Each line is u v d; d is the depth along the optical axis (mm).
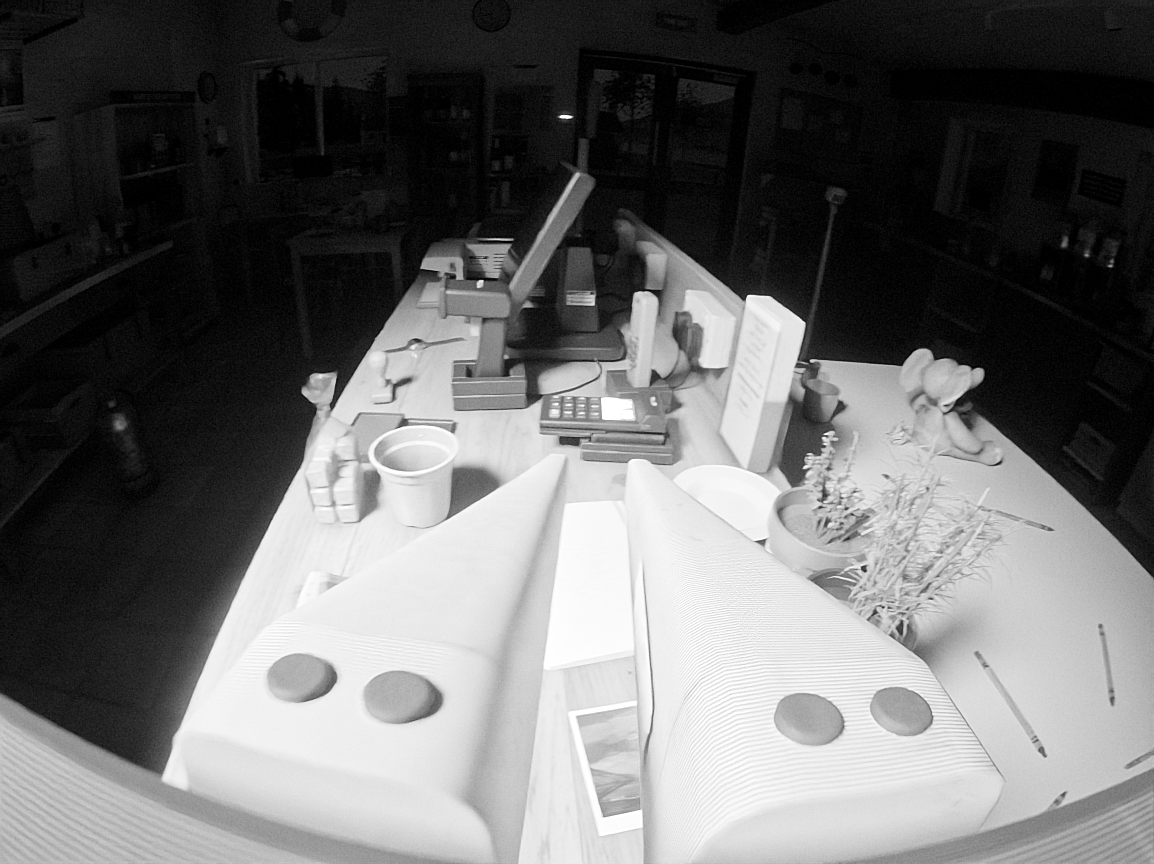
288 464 2179
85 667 1166
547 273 1251
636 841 310
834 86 4151
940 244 3458
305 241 2757
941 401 916
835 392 1083
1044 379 2590
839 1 2846
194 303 3573
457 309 732
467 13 3652
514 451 722
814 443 1011
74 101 1980
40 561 1466
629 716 397
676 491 81
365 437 703
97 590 1426
